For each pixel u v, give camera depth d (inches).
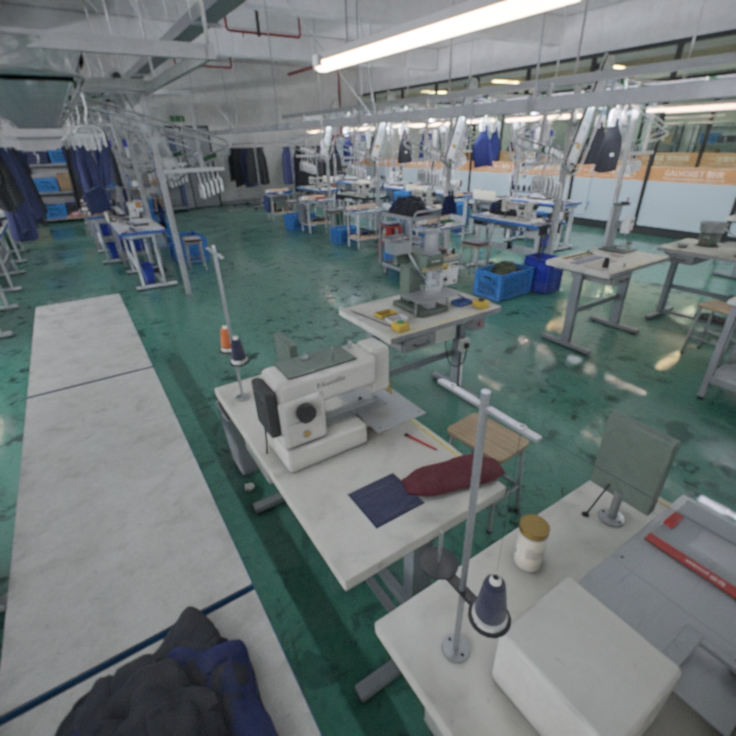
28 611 47.28
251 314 196.97
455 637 36.39
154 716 33.57
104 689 37.57
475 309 111.12
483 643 37.85
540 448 108.21
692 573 39.49
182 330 181.82
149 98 462.36
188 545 54.51
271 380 53.70
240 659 39.78
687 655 31.87
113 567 51.93
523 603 41.01
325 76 550.72
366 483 55.74
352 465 58.88
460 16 39.08
